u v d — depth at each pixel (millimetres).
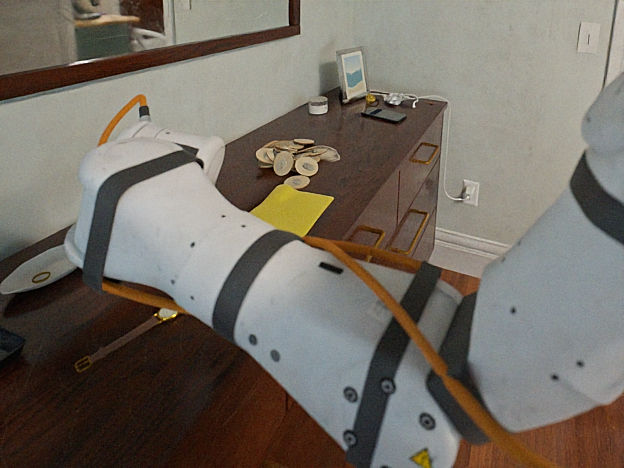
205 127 1009
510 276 240
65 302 549
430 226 1515
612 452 1130
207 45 952
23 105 640
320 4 1472
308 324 269
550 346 210
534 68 1555
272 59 1237
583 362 203
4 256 638
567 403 211
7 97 598
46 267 601
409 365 242
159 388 447
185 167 366
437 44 1655
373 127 1226
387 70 1740
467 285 1707
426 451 235
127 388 445
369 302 283
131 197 320
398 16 1685
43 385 443
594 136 215
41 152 671
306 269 302
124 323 523
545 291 218
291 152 1023
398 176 1047
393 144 1115
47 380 448
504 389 219
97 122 754
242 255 304
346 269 311
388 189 979
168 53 853
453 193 1743
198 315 299
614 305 197
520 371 216
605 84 1476
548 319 212
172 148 384
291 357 268
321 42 1509
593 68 1492
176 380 457
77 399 431
